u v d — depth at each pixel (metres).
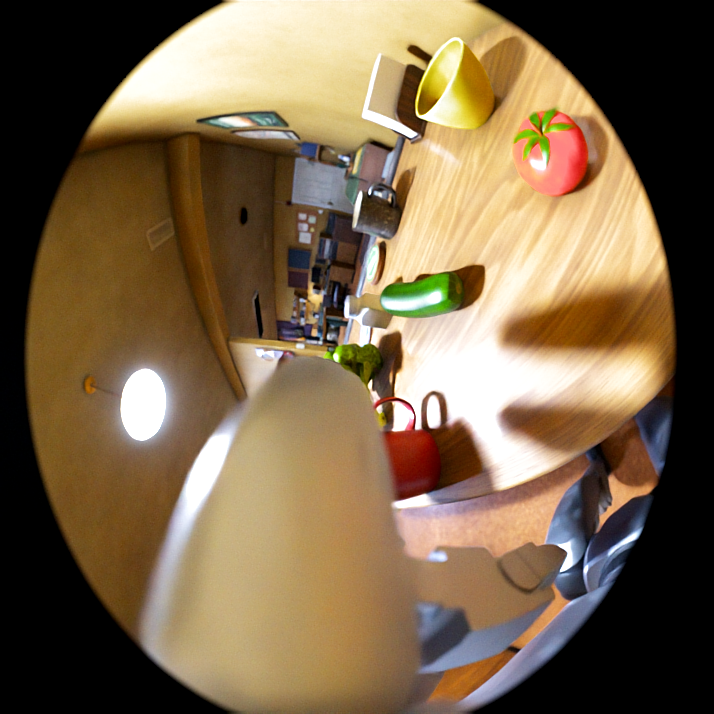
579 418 0.050
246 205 2.330
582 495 0.109
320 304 6.054
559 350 0.069
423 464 0.170
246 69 0.158
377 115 0.190
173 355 1.260
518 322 0.103
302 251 4.734
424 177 0.223
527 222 0.083
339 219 3.815
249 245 2.888
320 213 4.090
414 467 0.167
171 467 1.103
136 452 0.692
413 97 0.158
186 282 1.339
